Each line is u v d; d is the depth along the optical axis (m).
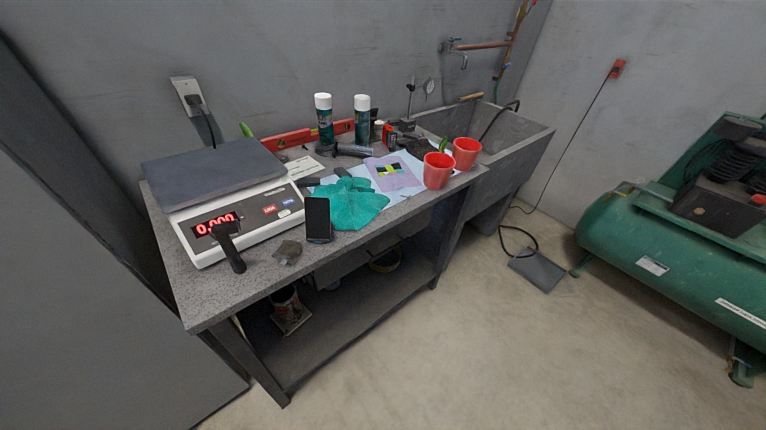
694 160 1.397
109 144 0.720
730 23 1.237
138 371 0.701
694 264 1.288
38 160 0.419
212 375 0.918
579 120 1.821
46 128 0.509
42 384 0.559
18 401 0.548
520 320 1.525
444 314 1.514
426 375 1.274
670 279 1.365
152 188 0.610
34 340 0.502
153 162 0.684
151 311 0.625
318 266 0.655
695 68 1.362
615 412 1.226
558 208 2.172
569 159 1.965
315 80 0.982
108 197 0.640
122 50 0.640
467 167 0.976
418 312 1.510
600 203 1.560
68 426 0.659
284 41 0.847
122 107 0.695
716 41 1.284
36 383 0.550
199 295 0.549
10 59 0.519
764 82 1.232
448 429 1.128
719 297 1.252
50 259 0.448
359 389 1.209
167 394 0.825
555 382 1.298
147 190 0.775
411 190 0.879
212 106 0.821
